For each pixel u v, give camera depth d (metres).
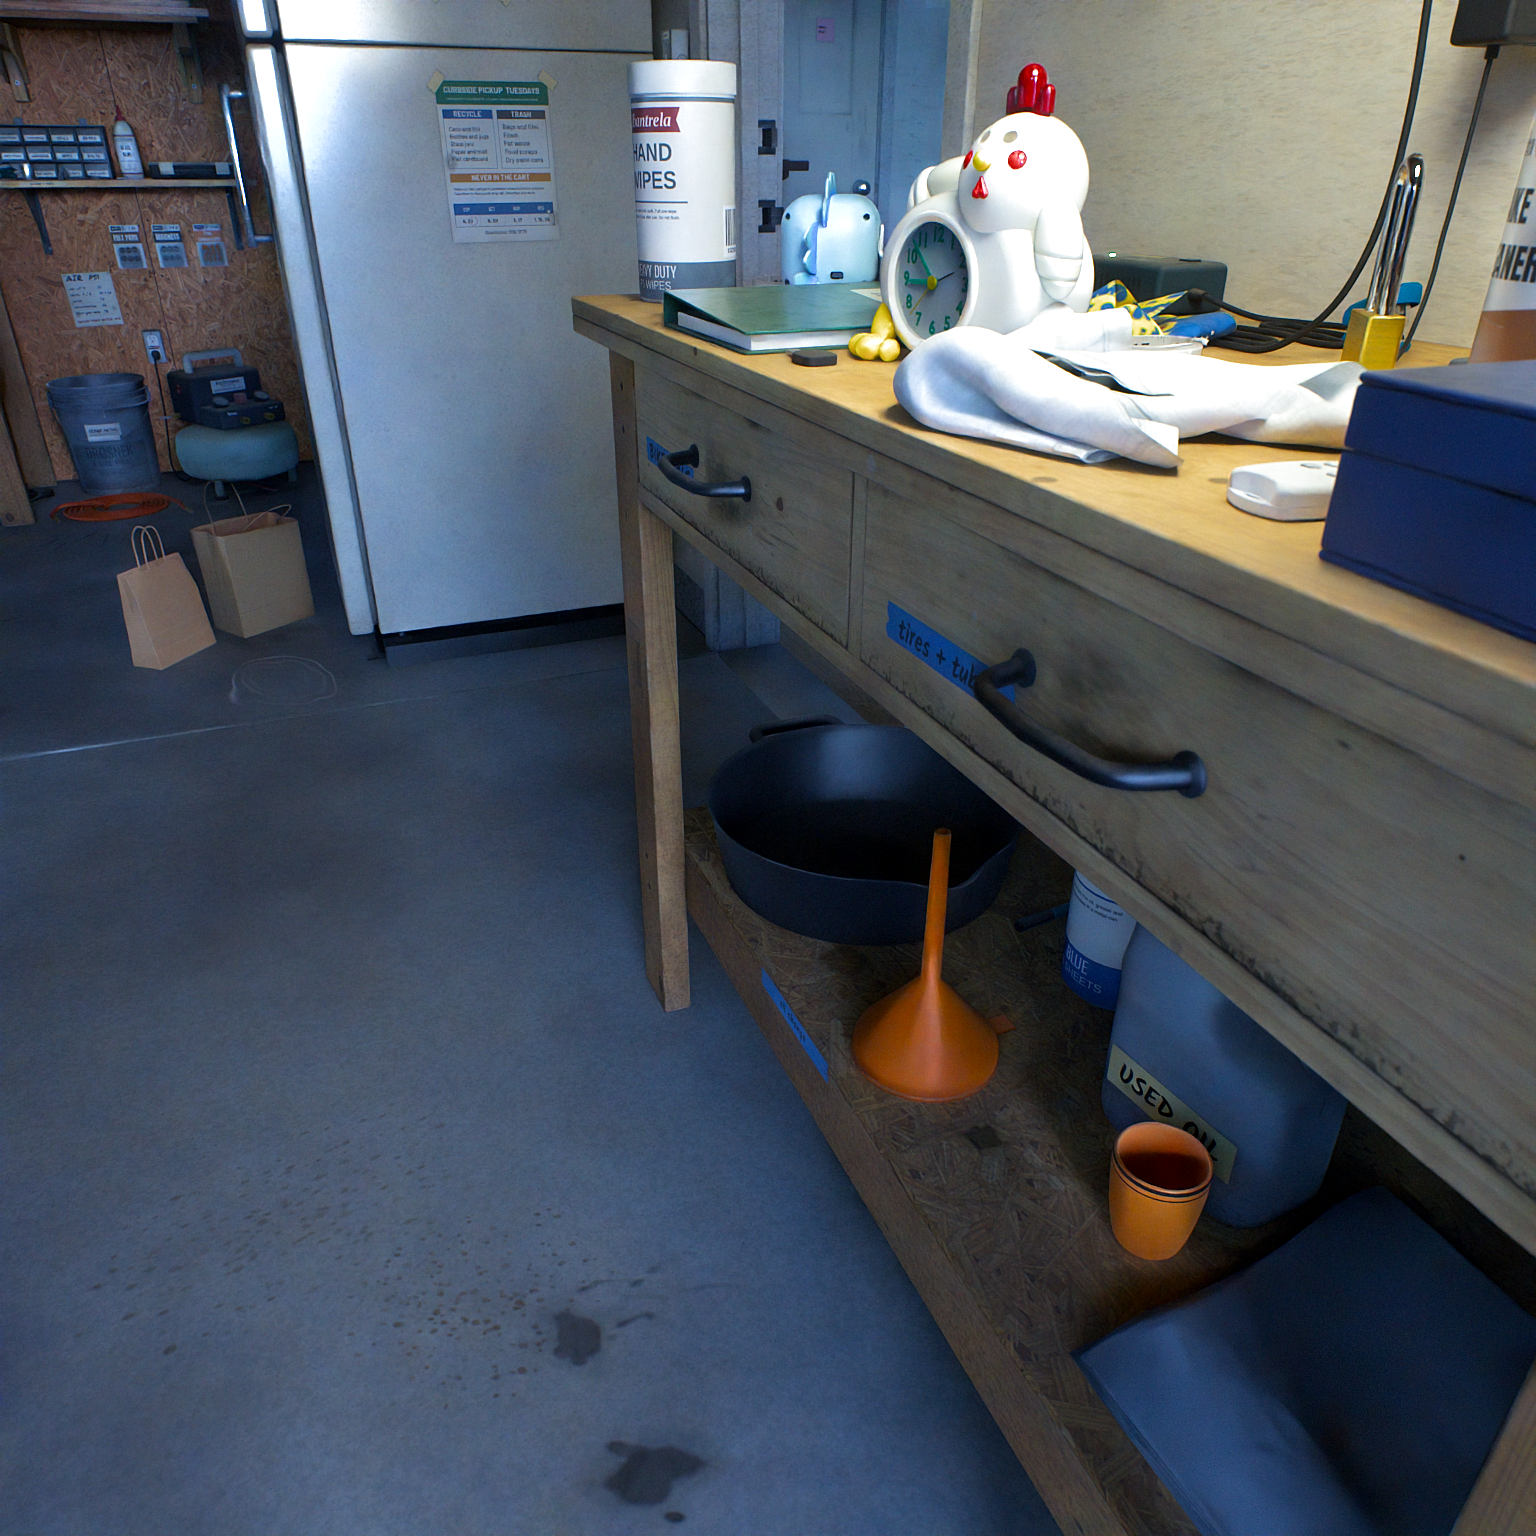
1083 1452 0.776
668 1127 1.390
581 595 2.741
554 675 2.615
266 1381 1.101
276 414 3.980
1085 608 0.546
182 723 2.393
